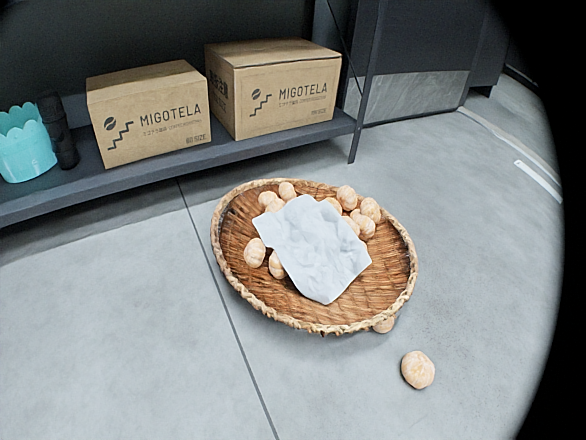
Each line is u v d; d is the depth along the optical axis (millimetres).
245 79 717
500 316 571
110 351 521
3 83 716
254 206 746
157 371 499
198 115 743
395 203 842
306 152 1041
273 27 985
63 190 642
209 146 784
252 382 490
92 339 536
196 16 863
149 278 641
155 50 869
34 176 678
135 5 774
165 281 636
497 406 441
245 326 563
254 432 436
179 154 752
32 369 486
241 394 476
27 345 517
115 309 584
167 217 784
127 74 746
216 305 595
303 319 502
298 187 811
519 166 1047
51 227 752
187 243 717
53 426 424
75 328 550
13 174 648
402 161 1015
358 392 477
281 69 745
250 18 936
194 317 575
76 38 752
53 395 458
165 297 607
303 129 864
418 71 1137
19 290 606
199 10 857
